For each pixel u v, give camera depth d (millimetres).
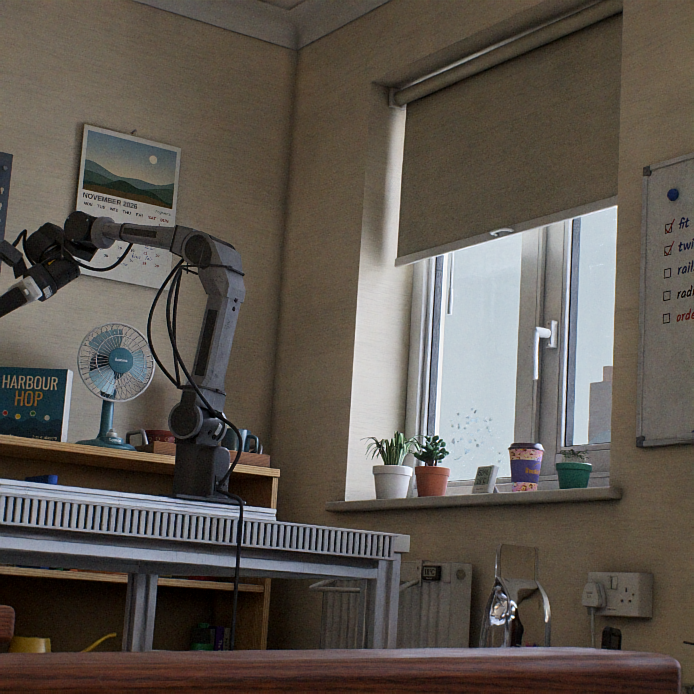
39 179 3984
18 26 4003
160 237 2478
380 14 4137
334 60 4311
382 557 2463
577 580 3125
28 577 3812
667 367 2984
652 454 2999
